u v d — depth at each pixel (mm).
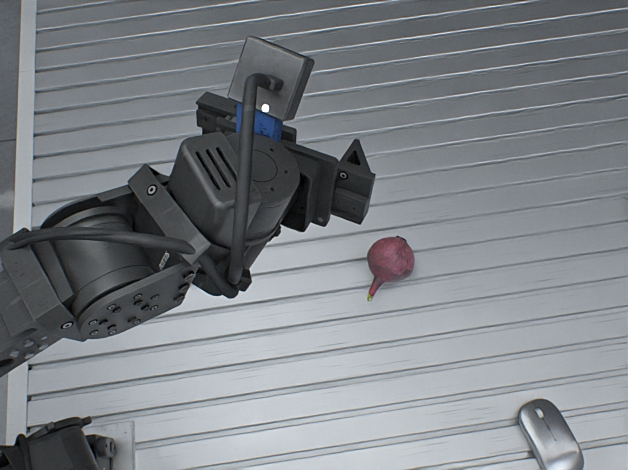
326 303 1003
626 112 1118
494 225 1044
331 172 486
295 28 1212
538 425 904
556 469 883
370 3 1230
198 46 1203
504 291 1001
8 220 2019
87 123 1145
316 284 1015
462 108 1132
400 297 1003
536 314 985
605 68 1155
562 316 995
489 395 942
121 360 978
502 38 1188
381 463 910
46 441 739
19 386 971
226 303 1008
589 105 1126
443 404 938
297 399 947
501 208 1056
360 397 946
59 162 1115
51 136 1136
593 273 1008
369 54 1183
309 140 1121
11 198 2049
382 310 995
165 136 1130
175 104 1154
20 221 1077
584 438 914
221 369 980
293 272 1037
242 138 344
